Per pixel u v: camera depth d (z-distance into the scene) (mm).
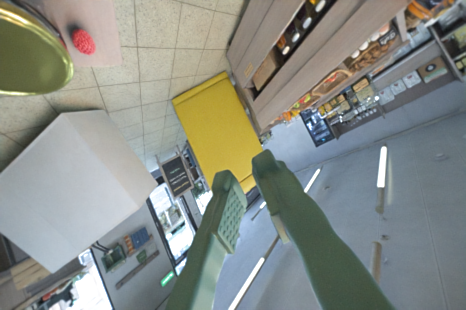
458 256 1188
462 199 1516
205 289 68
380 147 3481
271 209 68
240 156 1726
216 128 1722
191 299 61
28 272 1366
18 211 1127
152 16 910
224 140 1719
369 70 1260
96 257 3169
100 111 1223
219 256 80
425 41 2836
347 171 3463
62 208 1136
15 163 1018
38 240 1213
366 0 766
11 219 1145
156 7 884
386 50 1089
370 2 751
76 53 198
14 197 1092
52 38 131
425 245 1379
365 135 3966
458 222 1375
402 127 3422
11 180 1052
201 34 1220
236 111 1788
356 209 2281
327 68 967
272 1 1016
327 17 899
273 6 1020
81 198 1119
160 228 3957
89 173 1063
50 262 1286
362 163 3357
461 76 2478
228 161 1696
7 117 899
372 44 994
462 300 1000
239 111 1794
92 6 171
